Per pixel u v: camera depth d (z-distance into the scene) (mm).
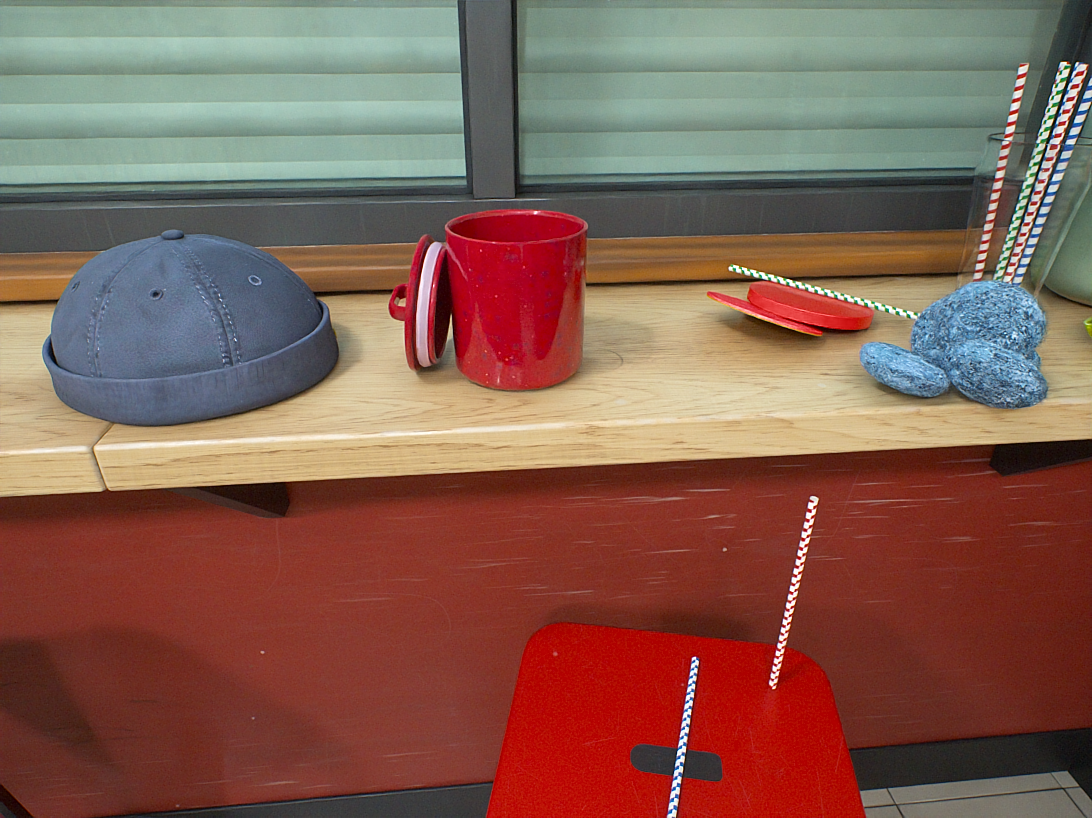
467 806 1106
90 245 713
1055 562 986
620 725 563
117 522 807
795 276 713
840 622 1002
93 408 455
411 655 951
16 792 1003
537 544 882
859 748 1142
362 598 896
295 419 460
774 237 762
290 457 446
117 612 868
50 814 1032
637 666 616
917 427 482
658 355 554
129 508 800
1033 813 1157
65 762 984
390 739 1027
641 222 757
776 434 474
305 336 497
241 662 927
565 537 881
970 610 1016
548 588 918
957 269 726
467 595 910
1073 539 968
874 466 875
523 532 871
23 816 771
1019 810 1162
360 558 865
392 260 683
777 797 509
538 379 488
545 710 576
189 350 443
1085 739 1181
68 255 700
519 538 875
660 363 540
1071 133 542
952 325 476
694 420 463
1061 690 1126
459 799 1096
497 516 855
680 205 752
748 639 1000
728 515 889
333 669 949
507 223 528
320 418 462
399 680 971
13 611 852
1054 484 918
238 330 456
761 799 508
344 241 736
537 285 455
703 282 721
